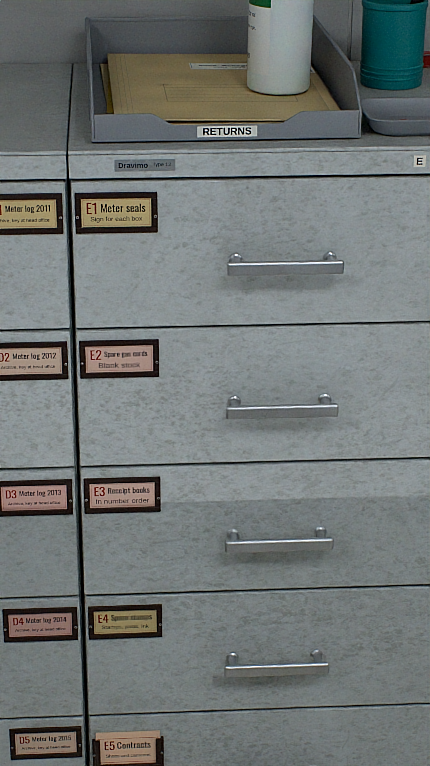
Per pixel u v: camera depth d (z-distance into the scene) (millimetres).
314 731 1858
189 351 1659
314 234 1617
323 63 1822
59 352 1649
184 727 1844
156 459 1705
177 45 1903
